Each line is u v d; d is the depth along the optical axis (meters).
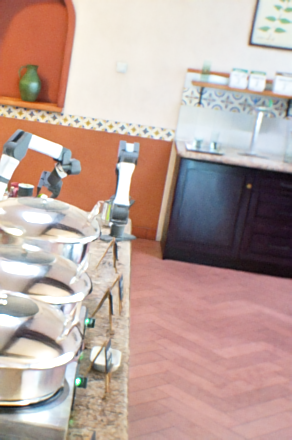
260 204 7.072
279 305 6.496
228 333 5.756
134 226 7.919
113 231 3.988
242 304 6.404
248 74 7.484
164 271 6.985
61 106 7.753
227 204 7.110
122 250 3.831
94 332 2.809
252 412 4.608
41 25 7.852
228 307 6.293
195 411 4.531
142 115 7.692
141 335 5.513
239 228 7.138
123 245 3.916
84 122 7.775
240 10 7.374
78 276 2.524
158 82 7.607
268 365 5.291
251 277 7.139
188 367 5.099
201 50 7.494
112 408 2.285
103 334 2.802
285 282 7.123
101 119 7.747
